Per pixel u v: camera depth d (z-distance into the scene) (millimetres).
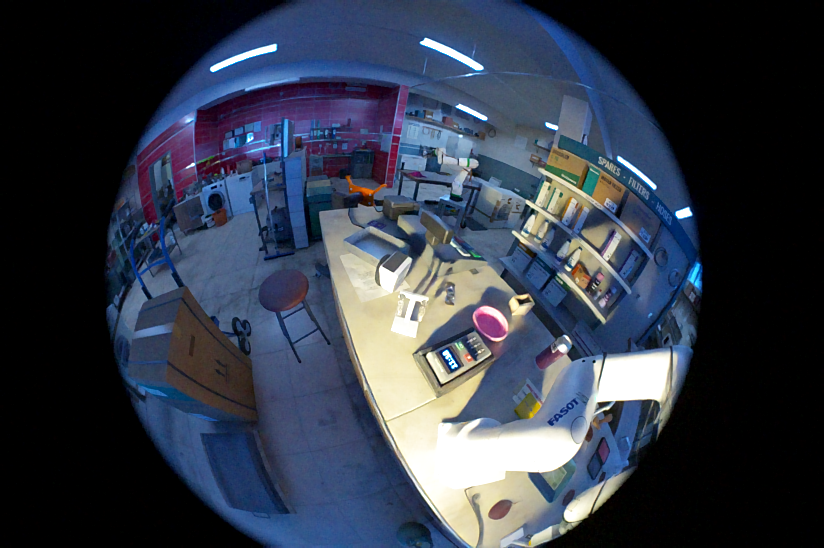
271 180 1700
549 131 3250
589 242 959
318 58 1487
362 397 1091
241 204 2590
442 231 604
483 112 3778
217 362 589
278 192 3698
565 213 1028
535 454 90
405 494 597
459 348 406
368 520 398
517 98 2264
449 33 769
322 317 1510
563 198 1157
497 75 1626
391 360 408
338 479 617
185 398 254
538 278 1439
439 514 140
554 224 1321
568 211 998
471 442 211
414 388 365
